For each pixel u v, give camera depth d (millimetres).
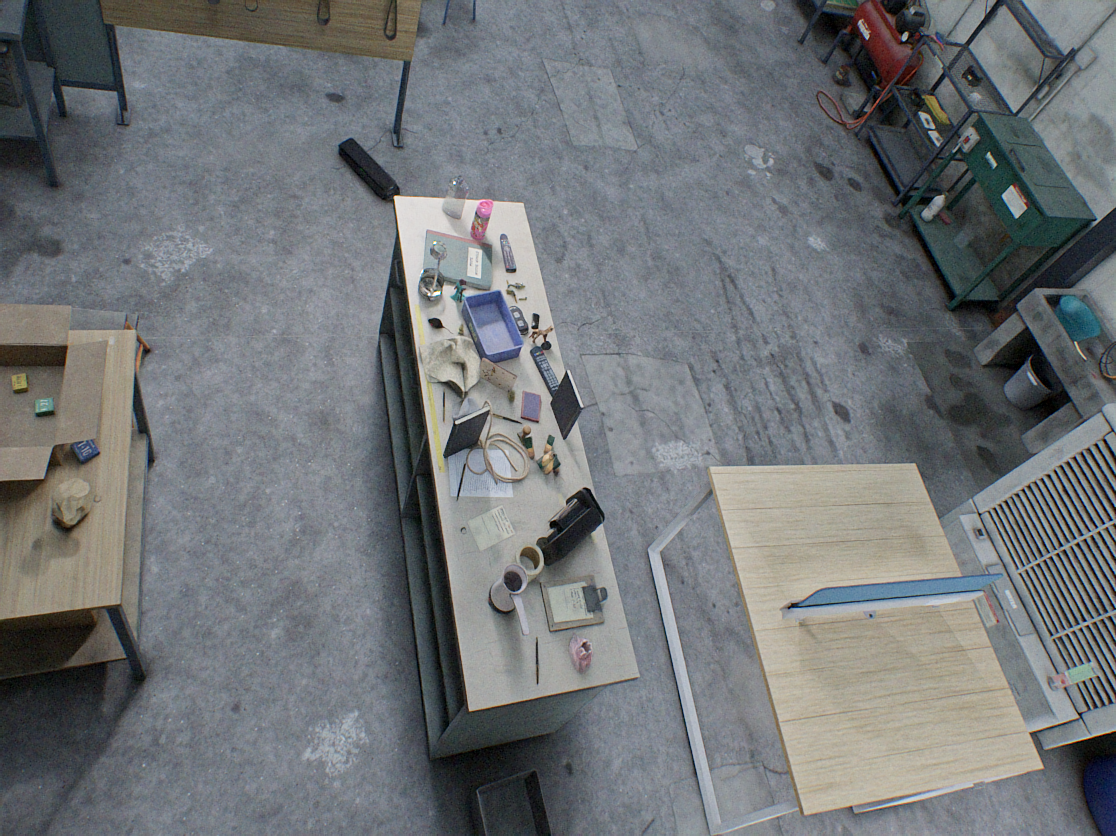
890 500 3481
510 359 3021
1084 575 3624
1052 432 4970
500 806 3043
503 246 3287
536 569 2530
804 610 2864
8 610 2177
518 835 3011
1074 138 5290
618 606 2636
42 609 2204
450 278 3108
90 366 2465
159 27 3871
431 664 3155
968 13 6030
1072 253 5175
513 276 3244
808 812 2636
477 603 2487
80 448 2444
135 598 2811
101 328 3029
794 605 2880
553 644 2497
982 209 5950
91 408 2393
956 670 3125
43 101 3718
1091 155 5189
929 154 6397
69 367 2460
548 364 3036
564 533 2539
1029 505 3865
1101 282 5145
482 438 2802
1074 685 3668
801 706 2828
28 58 3863
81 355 2483
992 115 5392
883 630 3112
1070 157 5317
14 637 2636
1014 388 5285
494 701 2348
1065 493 3697
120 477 2454
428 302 3036
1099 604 3561
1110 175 5081
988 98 5883
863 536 3326
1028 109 5589
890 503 3472
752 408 4545
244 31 3994
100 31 3842
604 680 2489
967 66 5795
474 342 2992
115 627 2451
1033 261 5577
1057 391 5181
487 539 2608
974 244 6022
